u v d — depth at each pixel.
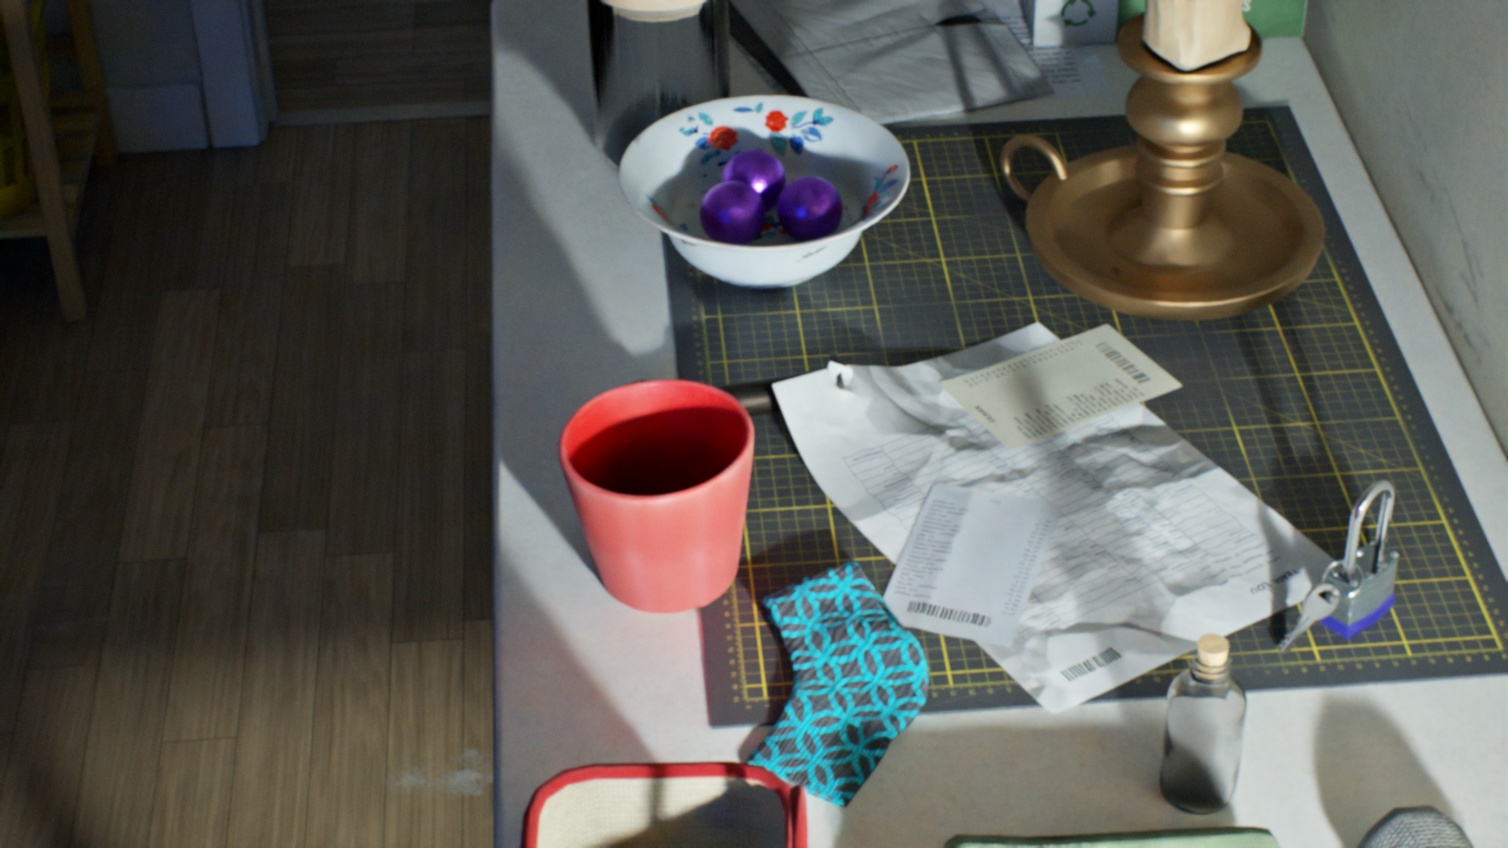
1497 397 1.707
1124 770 1.438
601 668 1.507
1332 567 1.561
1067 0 2.024
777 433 1.670
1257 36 1.715
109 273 3.218
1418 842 1.322
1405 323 1.755
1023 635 1.519
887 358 1.730
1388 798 1.418
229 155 3.424
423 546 2.809
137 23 3.338
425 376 3.044
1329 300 1.773
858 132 1.835
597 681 1.499
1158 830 1.337
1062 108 1.975
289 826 2.494
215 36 3.343
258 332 3.117
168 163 3.411
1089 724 1.466
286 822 2.498
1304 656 1.502
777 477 1.636
